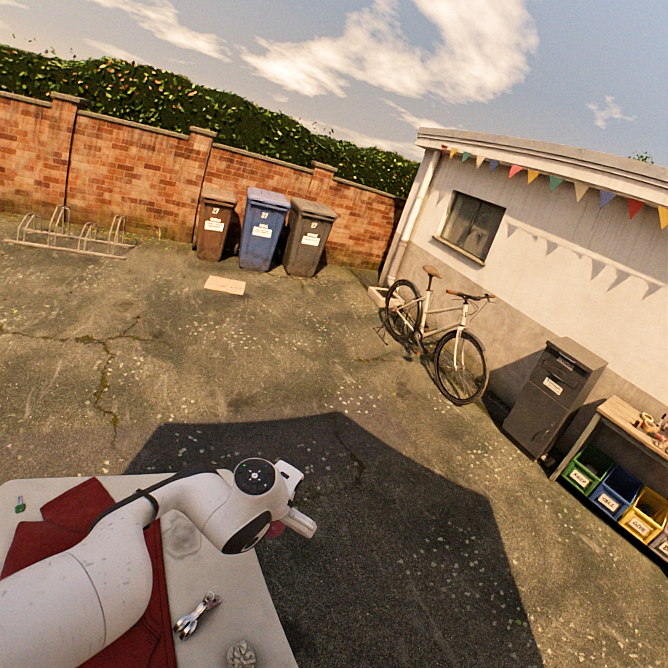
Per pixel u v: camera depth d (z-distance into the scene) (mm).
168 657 238
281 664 326
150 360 1619
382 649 749
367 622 848
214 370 1906
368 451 1901
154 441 1155
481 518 1653
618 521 1716
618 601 1154
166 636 267
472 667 748
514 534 1582
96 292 1792
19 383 815
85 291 1712
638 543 1635
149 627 263
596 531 1715
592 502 2020
